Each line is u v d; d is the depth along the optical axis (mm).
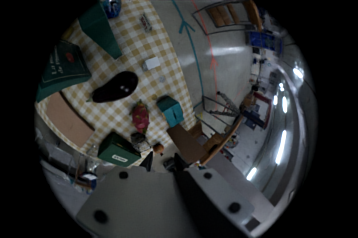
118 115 251
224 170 1073
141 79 232
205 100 1706
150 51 186
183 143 349
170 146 1993
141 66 204
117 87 135
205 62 1090
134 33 115
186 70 1024
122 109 250
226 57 1247
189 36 673
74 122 116
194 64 1021
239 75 2115
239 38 972
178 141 369
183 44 735
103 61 119
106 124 233
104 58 115
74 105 106
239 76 2156
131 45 140
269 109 3431
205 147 865
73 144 132
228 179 924
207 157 779
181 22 474
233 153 4956
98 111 190
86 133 169
